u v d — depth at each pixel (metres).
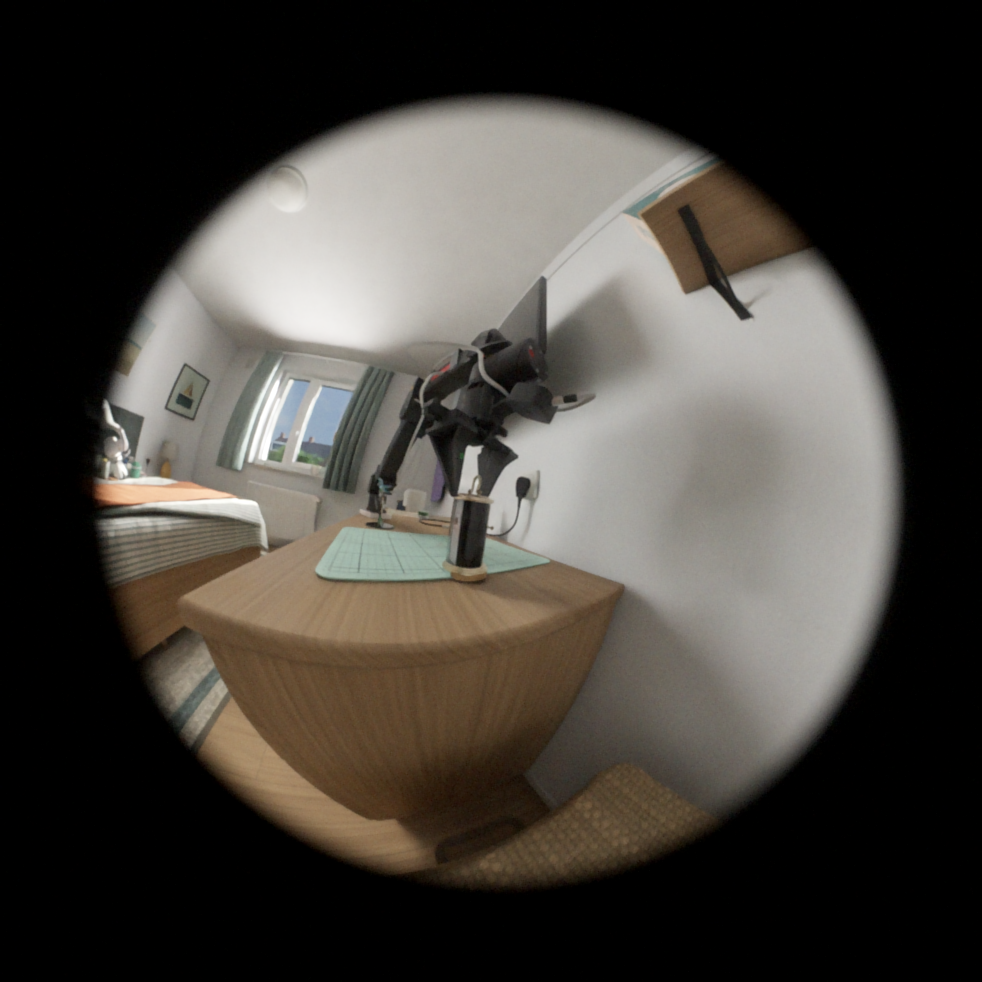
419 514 0.698
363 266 0.476
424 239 0.403
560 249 0.456
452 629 0.101
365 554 0.187
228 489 0.727
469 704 0.095
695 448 0.160
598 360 0.320
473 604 0.142
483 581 0.199
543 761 0.156
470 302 0.942
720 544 0.119
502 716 0.112
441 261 0.580
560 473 0.398
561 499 0.383
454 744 0.081
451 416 0.168
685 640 0.117
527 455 0.525
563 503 0.376
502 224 0.343
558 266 0.489
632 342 0.239
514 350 0.173
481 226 0.357
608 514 0.278
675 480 0.185
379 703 0.061
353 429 1.486
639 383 0.237
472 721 0.095
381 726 0.055
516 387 0.178
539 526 0.430
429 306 0.960
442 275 0.691
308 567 0.110
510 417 0.663
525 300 0.373
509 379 0.200
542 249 0.479
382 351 1.437
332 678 0.050
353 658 0.056
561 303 0.455
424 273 0.656
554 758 0.146
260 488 0.960
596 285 0.302
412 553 0.242
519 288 0.793
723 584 0.103
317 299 0.579
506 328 0.463
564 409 0.201
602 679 0.186
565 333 0.429
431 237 0.398
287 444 1.237
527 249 0.493
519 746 0.128
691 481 0.164
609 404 0.297
